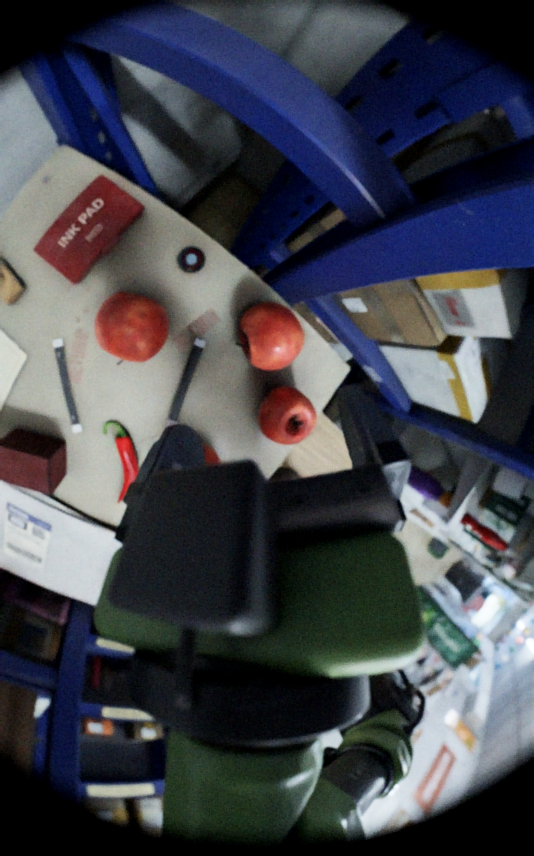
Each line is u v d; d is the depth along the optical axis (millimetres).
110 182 146
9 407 192
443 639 2651
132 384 243
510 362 560
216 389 279
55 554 249
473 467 592
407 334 445
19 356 180
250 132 527
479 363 428
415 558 2999
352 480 62
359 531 52
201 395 275
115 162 219
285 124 71
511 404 517
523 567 676
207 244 220
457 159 128
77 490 254
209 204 826
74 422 225
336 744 785
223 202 841
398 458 68
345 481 63
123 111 164
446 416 706
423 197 108
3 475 168
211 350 262
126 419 253
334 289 188
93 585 287
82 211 148
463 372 415
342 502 58
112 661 747
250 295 255
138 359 190
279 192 257
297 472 602
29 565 236
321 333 828
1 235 125
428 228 78
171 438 119
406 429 885
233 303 252
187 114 272
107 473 263
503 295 208
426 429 734
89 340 211
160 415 266
